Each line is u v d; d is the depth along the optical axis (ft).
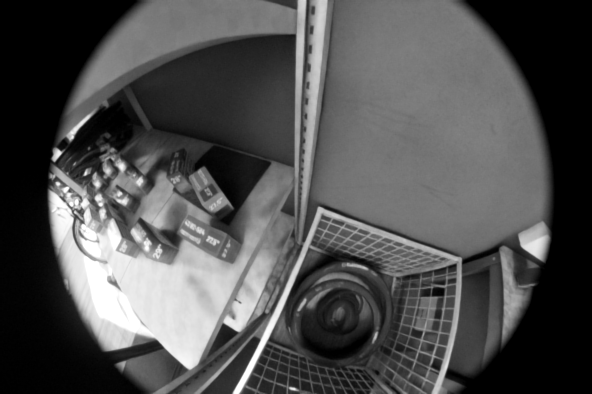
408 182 1.025
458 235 1.156
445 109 0.514
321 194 1.651
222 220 1.062
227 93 0.998
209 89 1.003
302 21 0.391
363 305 2.601
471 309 0.929
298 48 0.507
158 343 0.948
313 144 1.006
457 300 1.028
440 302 1.772
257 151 1.481
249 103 1.026
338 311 2.550
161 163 1.415
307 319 2.456
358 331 2.274
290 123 1.062
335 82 0.703
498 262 0.763
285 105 0.948
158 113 1.559
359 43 0.479
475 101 0.371
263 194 1.224
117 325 1.426
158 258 0.711
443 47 0.294
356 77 0.634
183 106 1.277
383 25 0.358
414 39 0.344
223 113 1.200
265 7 0.238
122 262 0.722
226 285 0.818
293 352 1.983
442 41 0.275
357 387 1.593
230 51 0.685
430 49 0.339
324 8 0.319
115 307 1.735
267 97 0.937
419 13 0.232
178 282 0.770
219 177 1.292
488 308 0.674
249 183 1.265
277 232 2.211
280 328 2.323
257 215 1.117
